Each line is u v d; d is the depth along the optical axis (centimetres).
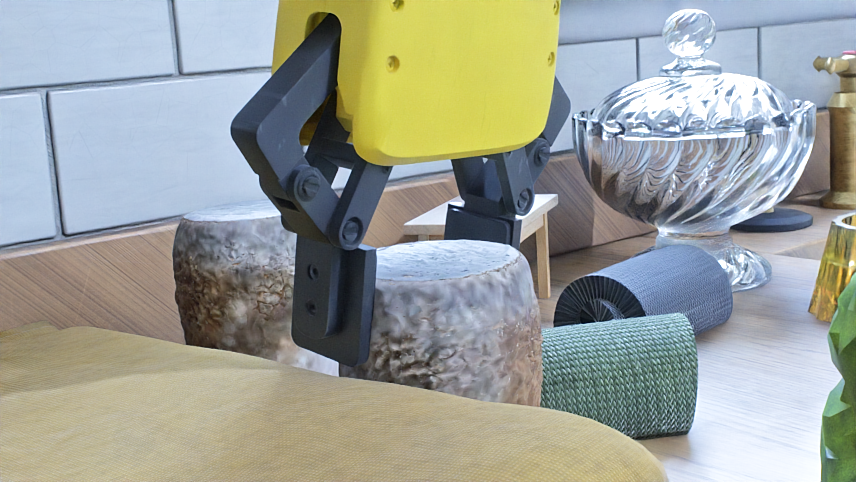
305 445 32.2
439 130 38.4
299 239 38.7
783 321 65.0
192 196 67.5
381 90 36.1
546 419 31.2
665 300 60.5
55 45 61.7
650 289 60.3
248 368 39.8
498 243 43.1
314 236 38.0
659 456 46.8
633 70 90.2
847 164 97.0
